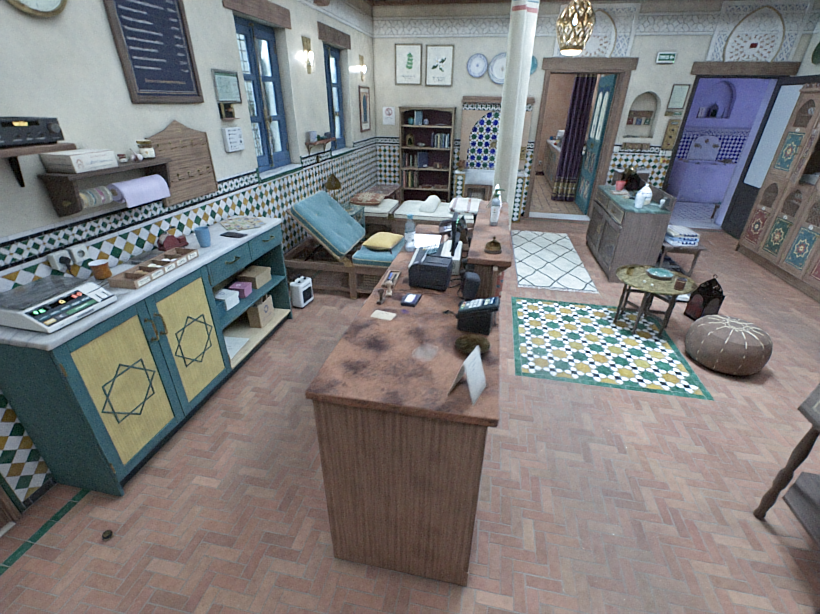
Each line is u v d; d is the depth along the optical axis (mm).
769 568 1657
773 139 5223
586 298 3914
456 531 1426
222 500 1897
